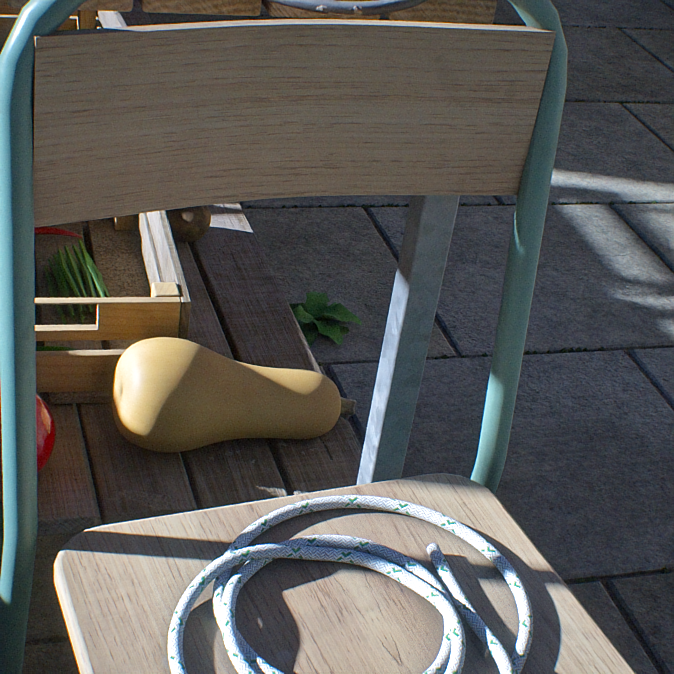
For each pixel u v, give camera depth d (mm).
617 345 2098
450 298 2148
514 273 946
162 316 1231
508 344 969
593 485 1776
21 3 847
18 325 804
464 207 2439
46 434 1117
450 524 940
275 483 1209
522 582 910
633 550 1673
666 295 2259
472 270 2239
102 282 1392
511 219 2424
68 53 747
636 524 1718
